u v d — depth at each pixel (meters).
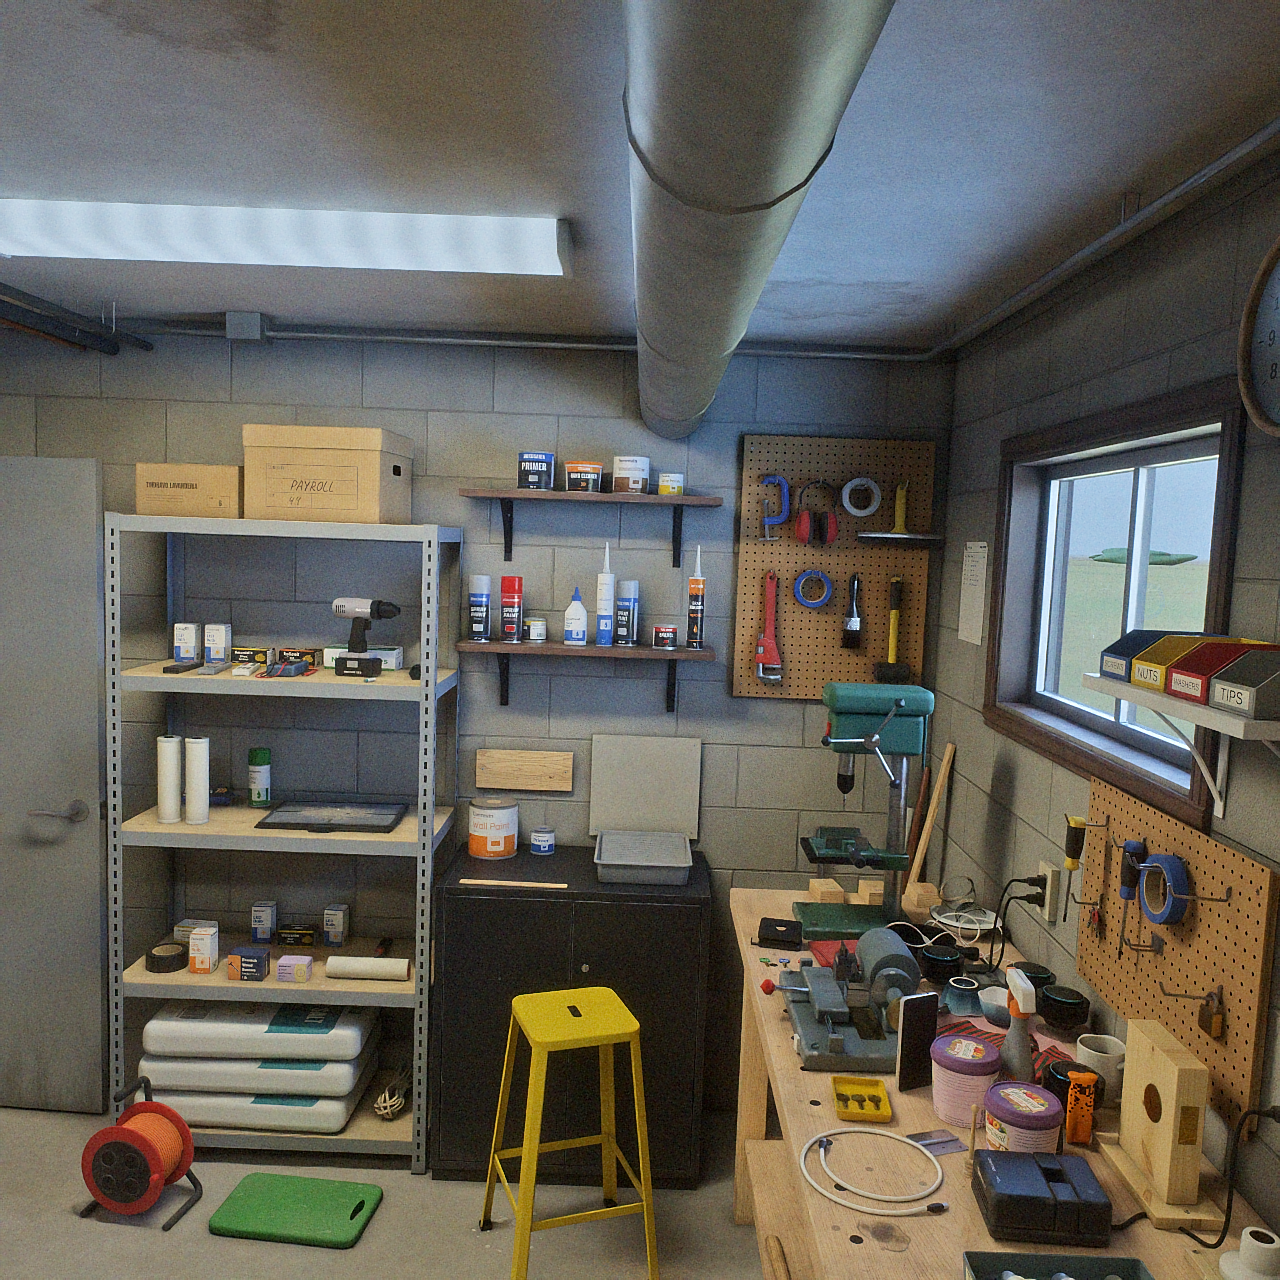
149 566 3.385
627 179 1.867
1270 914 1.547
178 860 3.469
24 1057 3.367
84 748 3.259
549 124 1.632
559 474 3.348
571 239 2.214
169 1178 2.962
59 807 3.283
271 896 3.482
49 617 3.230
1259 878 1.556
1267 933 1.550
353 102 1.576
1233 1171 1.440
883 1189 1.589
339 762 3.439
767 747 3.424
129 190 2.033
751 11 0.654
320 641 3.403
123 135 1.745
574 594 3.255
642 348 2.091
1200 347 1.829
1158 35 1.285
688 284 1.357
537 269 2.259
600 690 3.411
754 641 3.368
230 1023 3.120
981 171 1.763
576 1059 3.054
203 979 3.115
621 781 3.421
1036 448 2.561
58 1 1.303
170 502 3.068
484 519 3.363
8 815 3.298
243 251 2.201
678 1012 3.039
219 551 3.379
